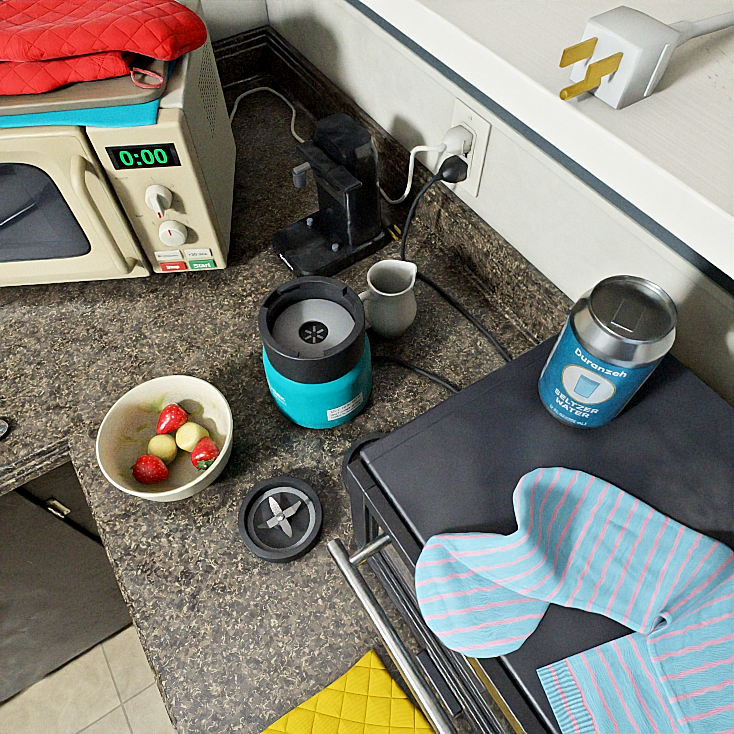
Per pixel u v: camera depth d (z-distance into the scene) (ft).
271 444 2.276
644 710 1.104
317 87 3.298
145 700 4.367
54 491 2.651
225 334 2.582
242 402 2.385
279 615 1.924
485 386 1.522
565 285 2.317
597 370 1.199
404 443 1.432
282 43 3.462
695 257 1.732
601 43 0.685
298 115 3.509
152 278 2.775
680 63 0.771
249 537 2.039
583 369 1.227
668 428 1.448
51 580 3.180
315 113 3.463
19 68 2.025
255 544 2.037
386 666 1.837
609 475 1.380
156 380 2.138
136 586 1.979
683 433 1.440
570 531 1.296
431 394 2.397
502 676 1.157
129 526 2.098
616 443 1.427
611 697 1.117
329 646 1.870
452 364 2.480
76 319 2.638
